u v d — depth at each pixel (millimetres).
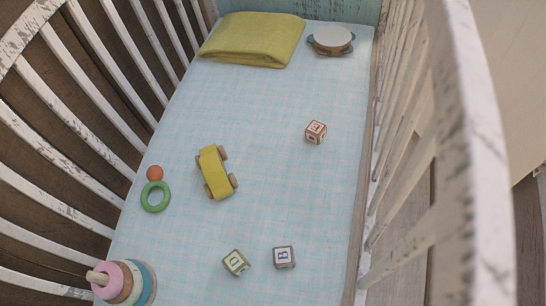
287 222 577
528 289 926
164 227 573
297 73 728
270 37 716
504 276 108
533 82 580
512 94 657
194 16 835
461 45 161
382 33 857
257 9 861
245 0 829
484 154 130
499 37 601
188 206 589
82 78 437
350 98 698
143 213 586
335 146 641
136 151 724
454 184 144
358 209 648
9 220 348
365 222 619
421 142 246
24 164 373
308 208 587
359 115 691
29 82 315
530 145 678
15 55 260
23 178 347
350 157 640
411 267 971
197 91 710
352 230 630
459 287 117
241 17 768
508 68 626
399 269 969
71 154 496
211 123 670
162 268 538
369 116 745
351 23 840
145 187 580
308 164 626
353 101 697
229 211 584
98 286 420
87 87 457
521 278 943
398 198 331
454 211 139
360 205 652
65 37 392
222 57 735
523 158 722
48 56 368
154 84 677
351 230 630
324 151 638
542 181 1095
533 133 651
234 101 694
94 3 428
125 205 606
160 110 795
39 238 393
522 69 588
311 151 637
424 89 271
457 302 116
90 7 423
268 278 534
